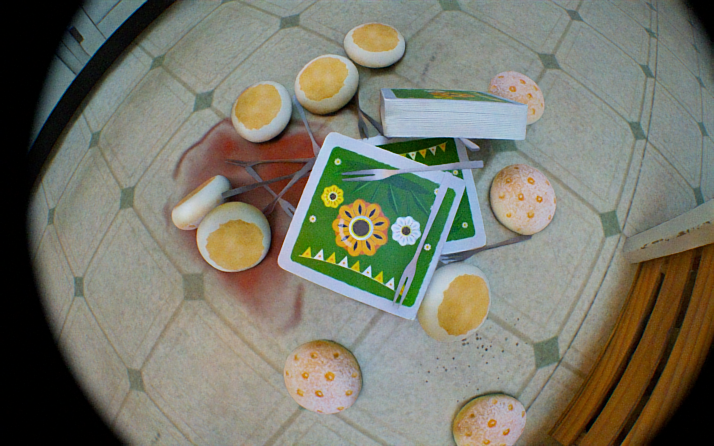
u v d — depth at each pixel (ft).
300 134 1.550
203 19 1.890
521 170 1.353
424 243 1.106
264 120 1.416
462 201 1.287
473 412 1.056
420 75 1.666
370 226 1.116
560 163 1.512
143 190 1.464
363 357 1.238
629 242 1.320
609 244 1.376
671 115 1.659
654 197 1.455
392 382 1.203
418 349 1.249
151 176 1.490
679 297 0.860
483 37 1.774
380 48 1.531
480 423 1.014
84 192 1.461
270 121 1.417
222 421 1.106
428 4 1.867
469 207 1.280
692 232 0.834
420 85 1.644
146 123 1.604
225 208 1.157
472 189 1.298
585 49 1.795
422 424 1.137
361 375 1.212
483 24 1.815
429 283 1.145
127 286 1.293
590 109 1.627
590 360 1.196
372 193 1.130
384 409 1.162
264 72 1.685
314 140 1.527
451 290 1.123
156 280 1.314
